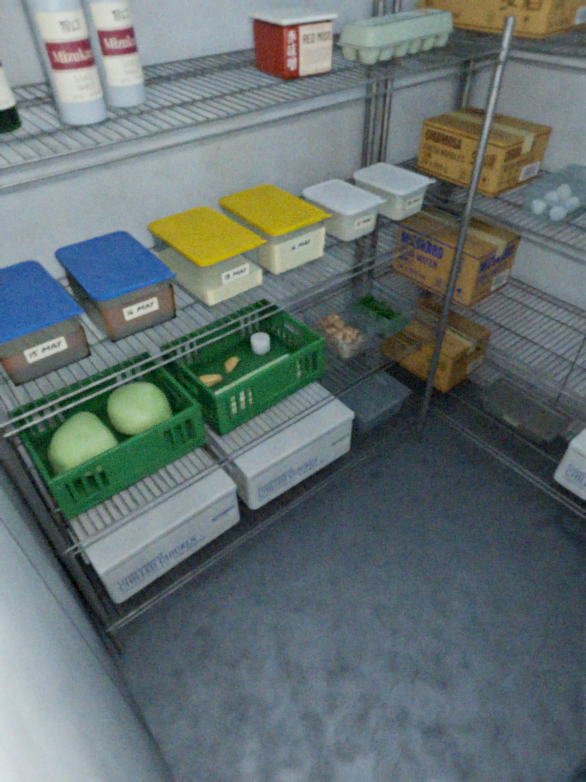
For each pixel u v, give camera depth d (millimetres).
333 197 1447
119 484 1329
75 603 1259
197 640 1653
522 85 1766
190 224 1278
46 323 979
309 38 1047
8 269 1125
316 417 1843
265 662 1603
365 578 1797
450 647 1629
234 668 1591
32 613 519
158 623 1694
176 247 1192
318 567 1829
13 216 1199
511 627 1672
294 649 1629
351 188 1492
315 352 1587
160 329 1629
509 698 1525
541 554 1857
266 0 1308
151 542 1500
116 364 1491
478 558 1848
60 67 811
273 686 1553
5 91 815
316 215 1306
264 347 1716
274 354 1735
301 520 1970
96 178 1270
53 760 303
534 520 1959
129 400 1391
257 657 1613
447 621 1687
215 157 1441
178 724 1486
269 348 1742
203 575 1813
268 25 1044
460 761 1416
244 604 1736
